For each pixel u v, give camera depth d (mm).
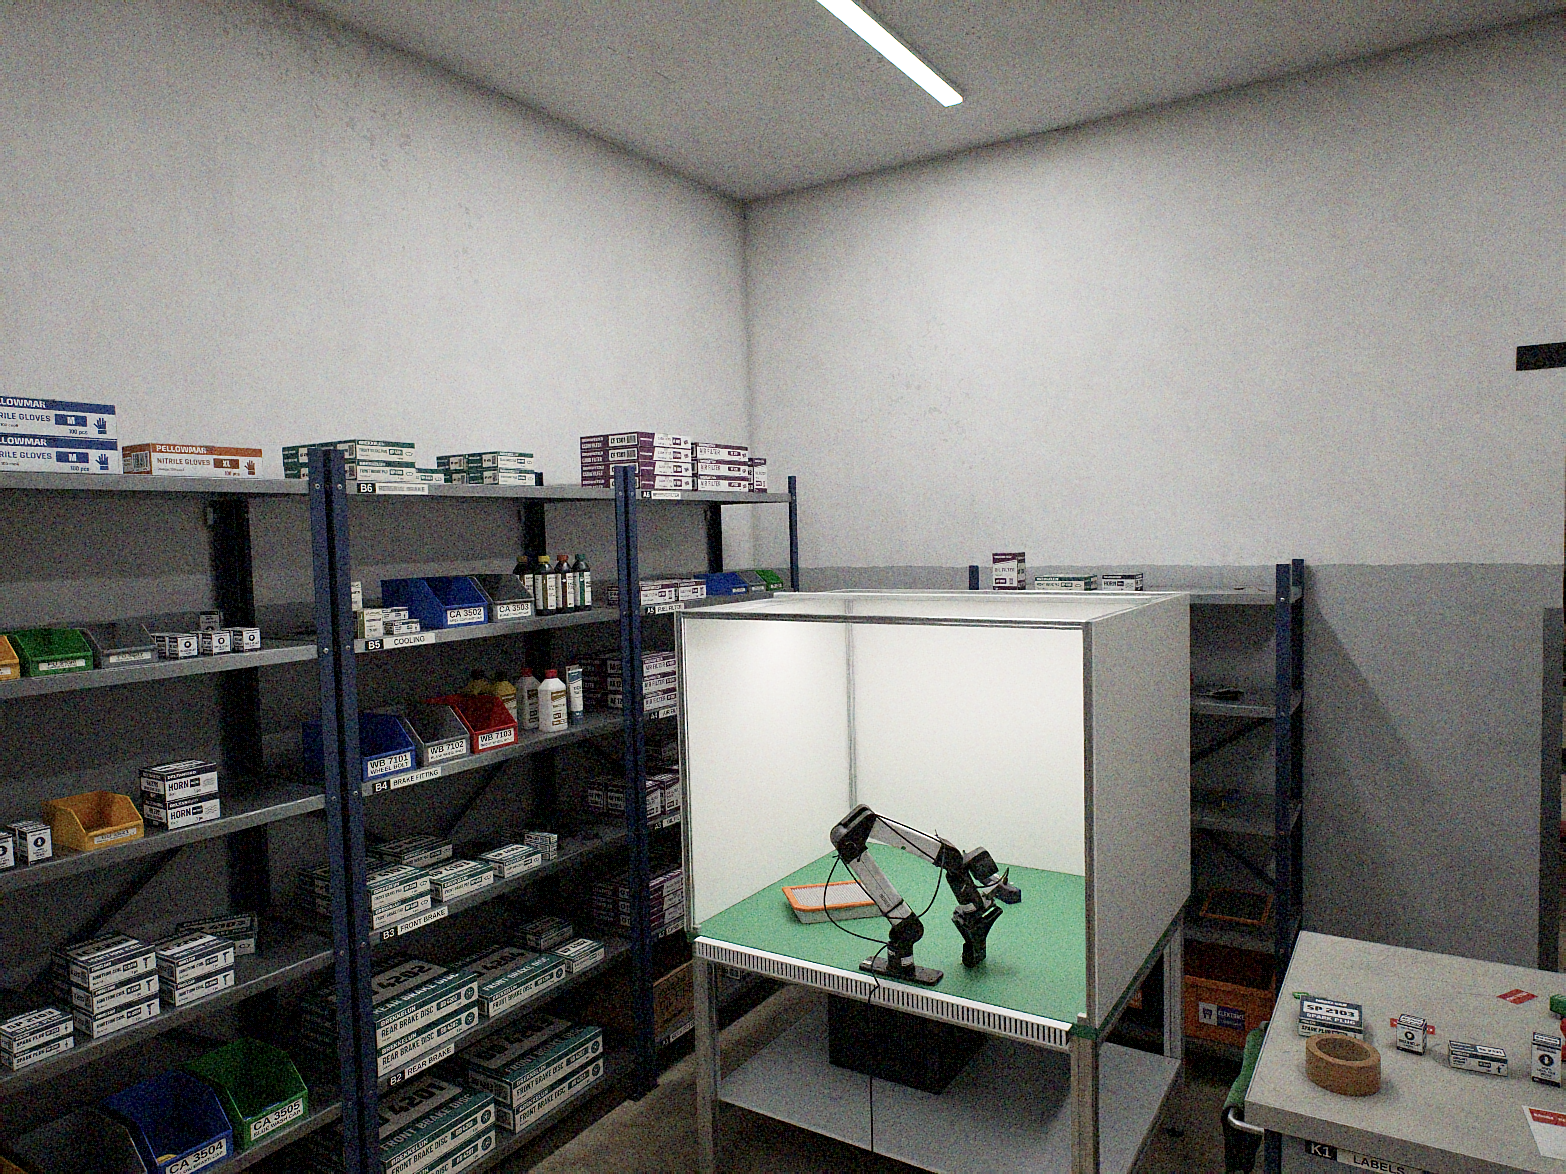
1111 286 3659
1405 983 1960
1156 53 3139
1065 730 3163
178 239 2462
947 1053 2869
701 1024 2824
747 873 3053
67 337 2265
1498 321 3072
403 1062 2548
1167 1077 2888
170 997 2098
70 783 2277
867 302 4171
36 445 1942
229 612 2558
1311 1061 1628
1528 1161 1414
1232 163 3427
